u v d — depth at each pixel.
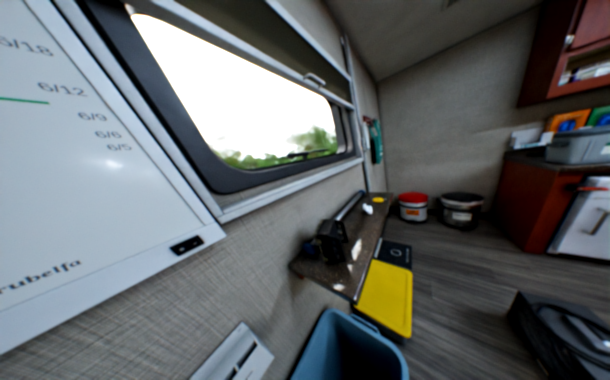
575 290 0.739
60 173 0.114
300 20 0.446
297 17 0.434
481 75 1.044
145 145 0.149
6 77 0.099
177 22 0.190
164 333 0.193
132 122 0.142
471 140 1.238
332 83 0.549
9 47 0.100
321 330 0.466
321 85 0.447
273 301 0.344
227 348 0.252
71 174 0.118
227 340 0.253
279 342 0.357
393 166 1.713
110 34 0.157
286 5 0.396
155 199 0.156
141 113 0.154
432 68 1.158
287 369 0.378
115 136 0.136
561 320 0.498
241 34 0.256
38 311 0.105
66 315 0.114
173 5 0.178
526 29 0.871
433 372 0.573
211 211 0.207
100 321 0.154
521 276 0.854
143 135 0.148
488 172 1.278
